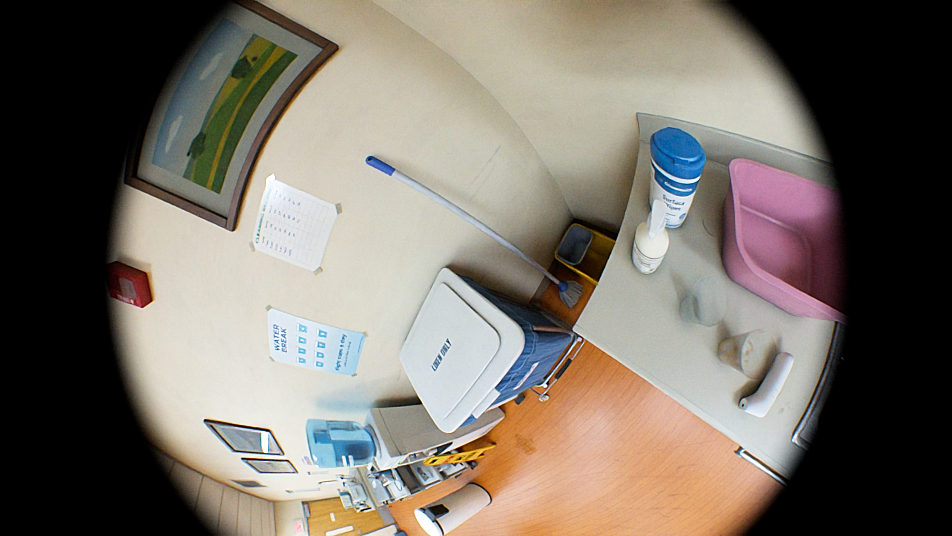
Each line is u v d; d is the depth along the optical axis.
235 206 0.146
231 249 0.175
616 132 0.355
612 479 0.426
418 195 0.550
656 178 0.185
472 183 0.647
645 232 0.201
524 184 0.802
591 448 0.673
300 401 0.461
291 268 0.361
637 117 0.233
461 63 0.344
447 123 0.476
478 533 0.567
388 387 0.812
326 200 0.372
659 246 0.186
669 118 0.156
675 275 0.220
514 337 0.412
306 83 0.135
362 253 0.513
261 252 0.266
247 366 0.247
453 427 0.426
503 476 0.915
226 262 0.167
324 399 0.563
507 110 0.554
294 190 0.288
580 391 0.928
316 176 0.319
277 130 0.160
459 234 0.714
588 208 0.969
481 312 0.496
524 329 0.445
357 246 0.494
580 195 0.899
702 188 0.165
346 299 0.529
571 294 1.065
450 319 0.553
